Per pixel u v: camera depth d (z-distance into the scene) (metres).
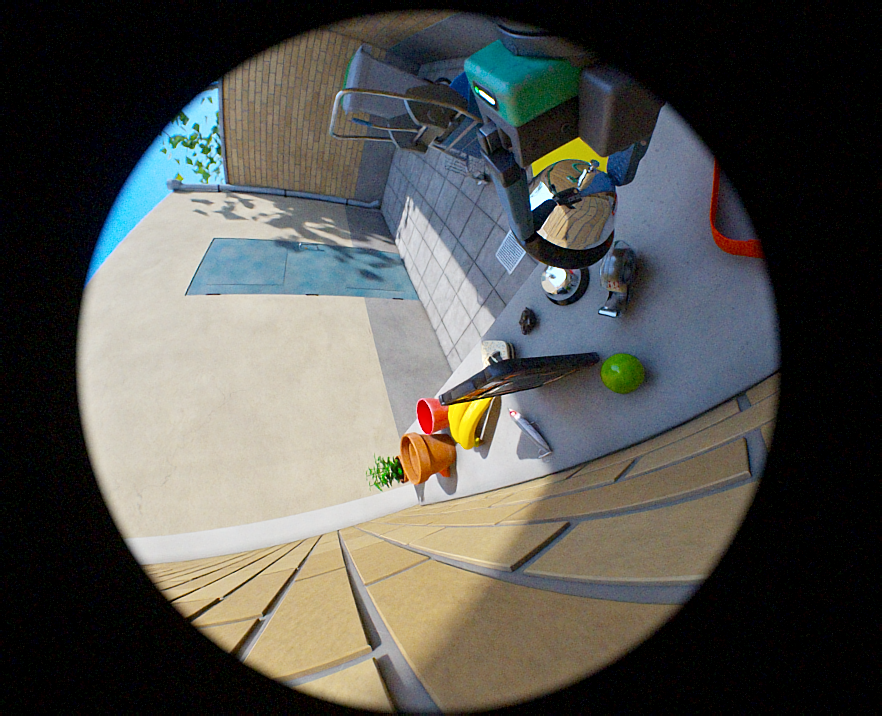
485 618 0.074
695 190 0.173
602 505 0.139
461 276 1.697
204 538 0.736
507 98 0.053
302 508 0.986
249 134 1.995
